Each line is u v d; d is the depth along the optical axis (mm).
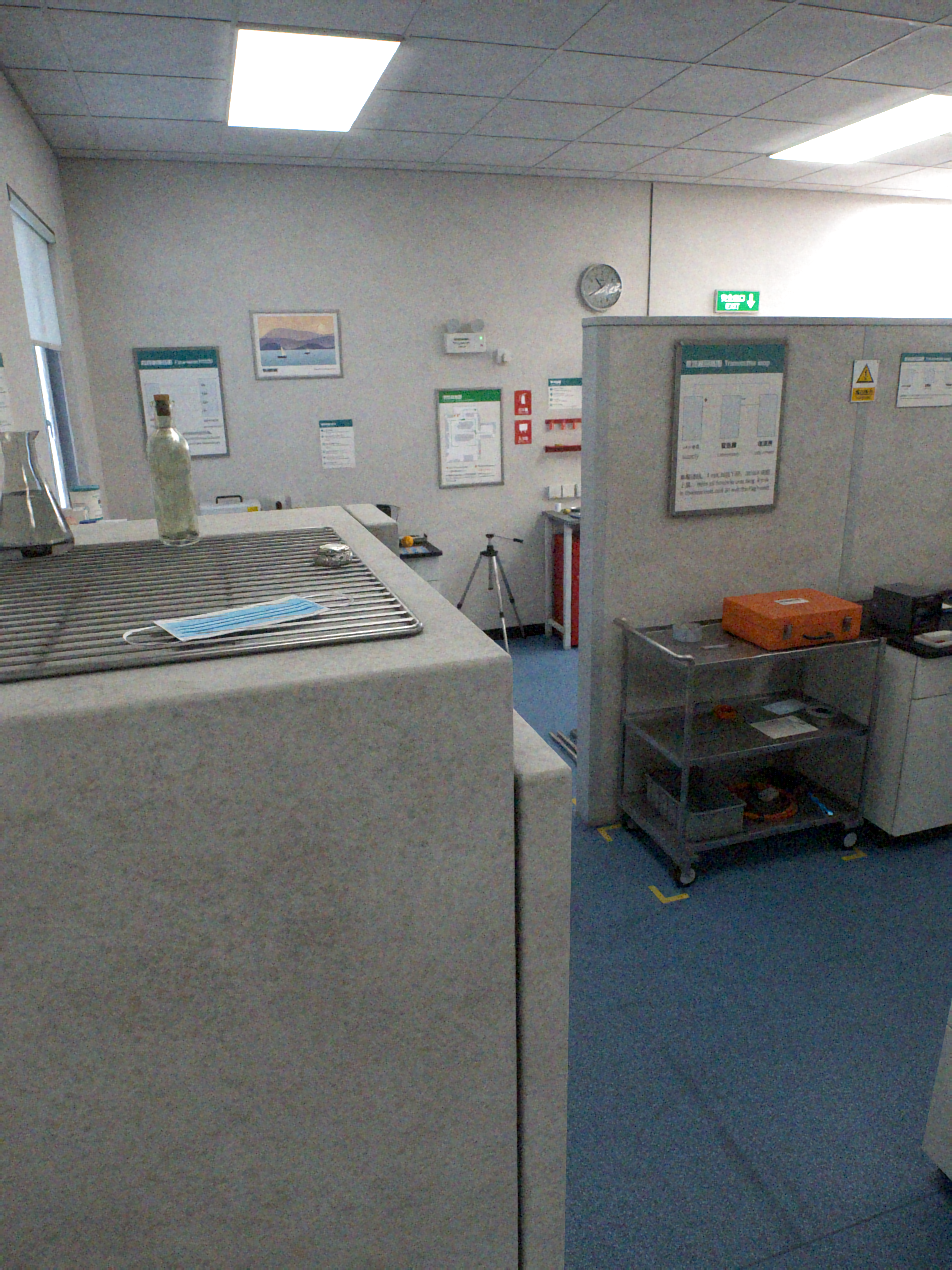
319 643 626
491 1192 745
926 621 3129
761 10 2800
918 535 3574
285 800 577
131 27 2803
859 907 2905
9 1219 605
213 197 4659
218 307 4826
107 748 530
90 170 4446
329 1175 684
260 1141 653
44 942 554
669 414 3062
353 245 4950
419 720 591
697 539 3247
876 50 3157
